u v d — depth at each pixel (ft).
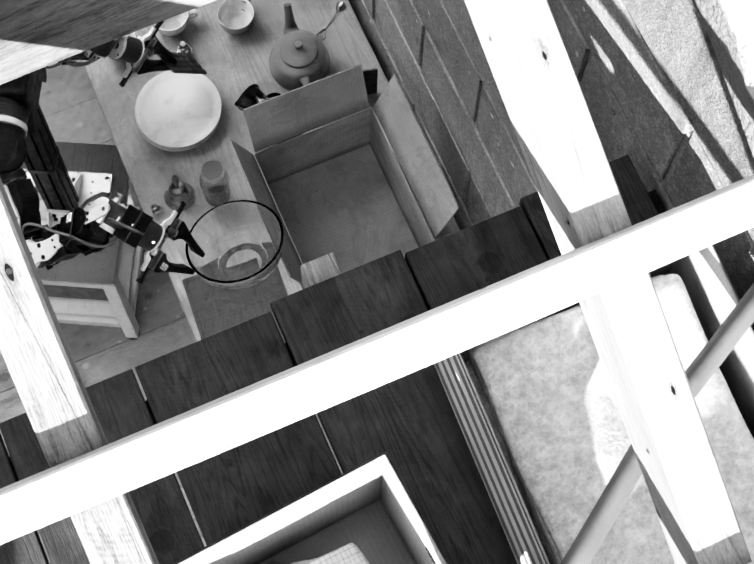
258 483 6.734
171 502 6.699
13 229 4.201
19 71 4.940
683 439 4.558
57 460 4.245
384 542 6.649
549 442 6.375
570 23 7.527
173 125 11.600
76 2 4.715
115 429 6.795
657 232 4.422
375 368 4.297
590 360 6.483
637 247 4.413
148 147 11.627
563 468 6.321
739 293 6.793
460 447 6.802
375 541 6.650
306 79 11.462
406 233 11.435
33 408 4.227
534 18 4.425
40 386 4.228
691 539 4.580
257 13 12.001
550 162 4.458
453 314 4.328
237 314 11.225
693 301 6.877
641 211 7.169
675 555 4.801
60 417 4.241
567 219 4.520
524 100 4.461
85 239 9.771
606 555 6.213
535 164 4.616
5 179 10.003
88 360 13.686
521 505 6.076
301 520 6.217
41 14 4.689
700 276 6.672
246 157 10.676
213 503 6.702
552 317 6.533
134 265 13.500
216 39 11.924
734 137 6.171
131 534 4.289
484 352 6.498
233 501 6.706
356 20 11.998
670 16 6.307
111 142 14.351
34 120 10.344
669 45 6.443
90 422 4.256
